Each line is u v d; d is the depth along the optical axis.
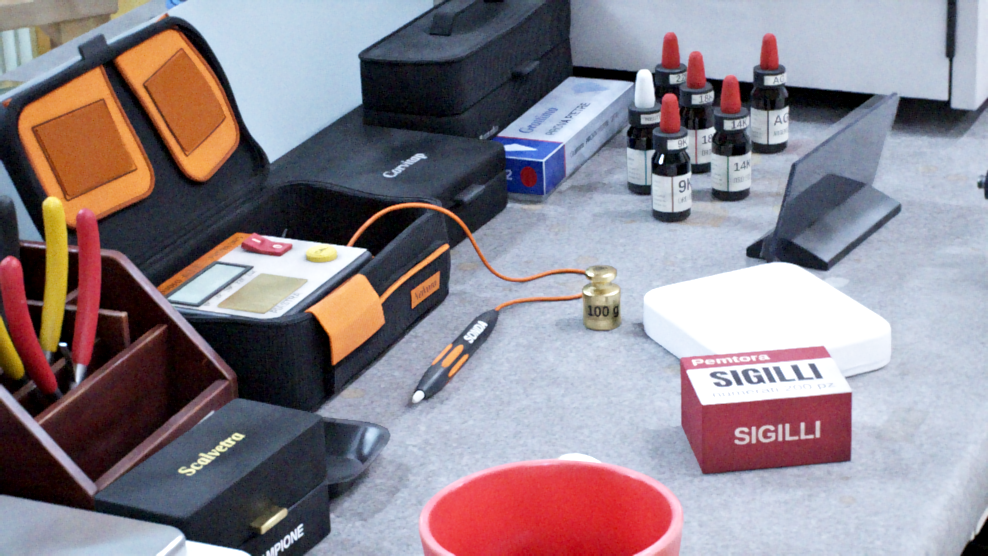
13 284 1.184
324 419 1.299
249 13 1.612
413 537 1.208
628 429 1.312
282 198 1.511
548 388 1.364
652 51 1.797
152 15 2.103
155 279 1.392
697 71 1.658
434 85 1.636
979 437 1.289
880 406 1.326
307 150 1.614
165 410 1.319
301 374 1.327
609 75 1.894
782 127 1.705
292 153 1.676
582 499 1.065
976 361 1.375
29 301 1.301
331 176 1.565
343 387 1.376
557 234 1.584
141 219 1.417
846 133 1.530
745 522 1.209
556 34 1.777
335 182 1.554
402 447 1.302
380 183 1.549
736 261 1.528
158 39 1.476
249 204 1.484
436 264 1.451
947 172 1.663
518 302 1.473
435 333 1.442
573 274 1.519
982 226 1.567
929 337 1.409
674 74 1.702
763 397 1.248
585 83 1.774
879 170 1.671
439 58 1.634
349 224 1.514
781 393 1.251
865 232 1.549
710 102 1.666
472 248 1.567
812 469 1.260
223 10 1.581
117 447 1.275
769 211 1.607
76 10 2.136
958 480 1.246
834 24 1.731
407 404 1.352
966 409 1.318
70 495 1.193
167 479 1.133
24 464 1.197
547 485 1.066
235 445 1.164
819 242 1.521
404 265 1.427
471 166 1.575
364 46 1.769
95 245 1.248
